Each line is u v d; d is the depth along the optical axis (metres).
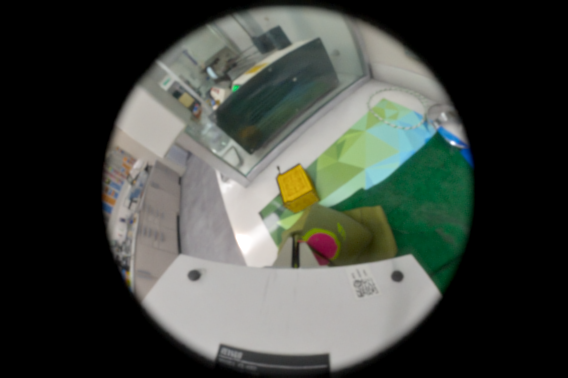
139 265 1.133
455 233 0.102
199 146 0.250
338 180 0.259
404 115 0.236
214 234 1.760
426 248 0.139
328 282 0.050
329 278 0.052
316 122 0.355
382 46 0.206
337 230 0.142
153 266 1.335
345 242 0.150
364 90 0.325
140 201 1.827
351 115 0.309
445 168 0.156
